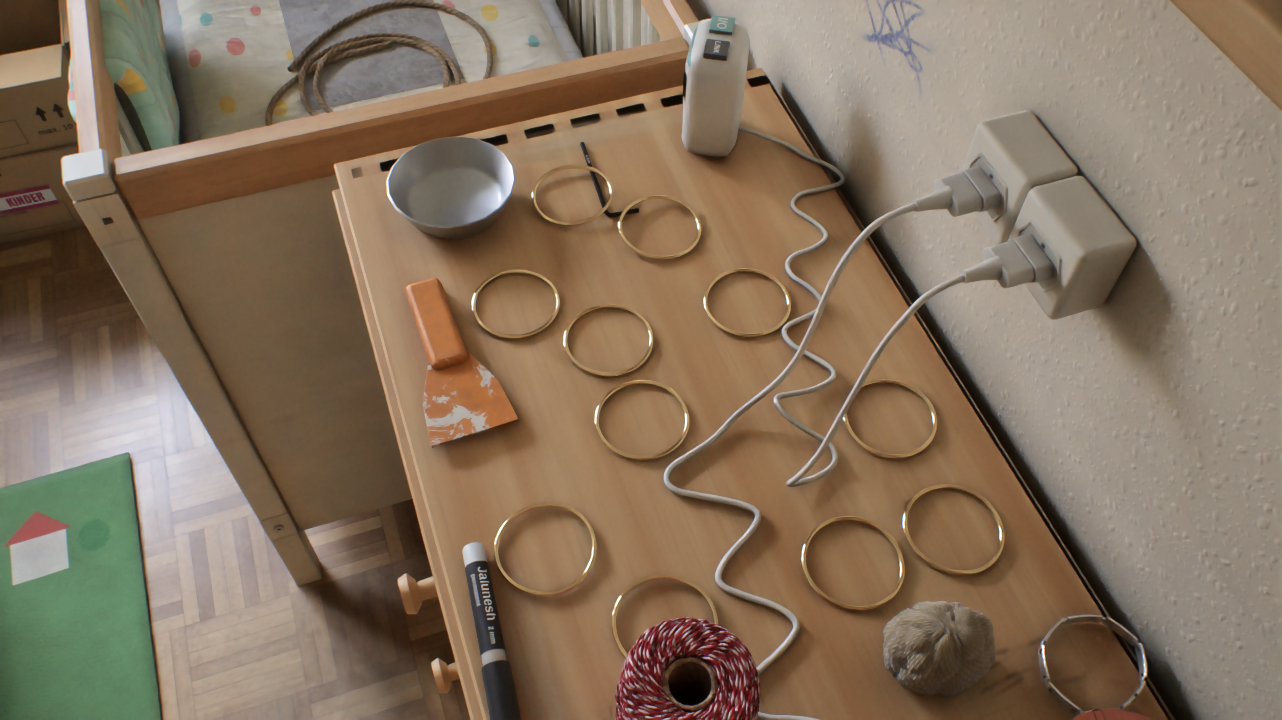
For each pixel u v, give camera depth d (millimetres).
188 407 1901
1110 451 719
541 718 700
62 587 1695
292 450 1448
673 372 858
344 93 1496
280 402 1361
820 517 786
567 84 1107
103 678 1611
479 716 718
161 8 1620
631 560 764
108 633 1651
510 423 828
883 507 792
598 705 705
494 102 1093
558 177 980
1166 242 615
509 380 851
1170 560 689
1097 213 646
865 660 725
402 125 1076
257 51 1542
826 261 927
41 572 1711
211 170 1041
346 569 1730
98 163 1009
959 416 838
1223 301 586
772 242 939
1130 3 592
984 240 797
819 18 957
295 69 1524
